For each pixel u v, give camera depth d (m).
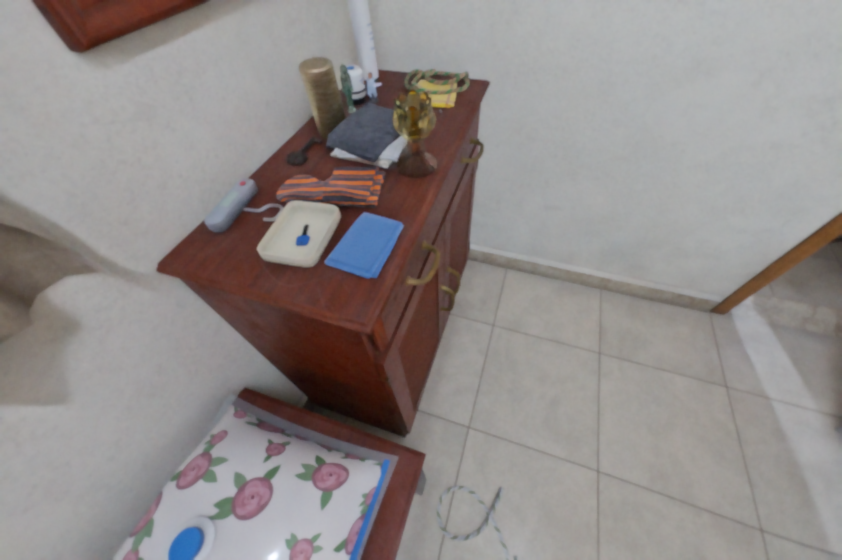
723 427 1.145
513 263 1.555
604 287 1.486
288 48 0.739
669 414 1.173
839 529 0.976
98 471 0.566
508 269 1.594
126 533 0.644
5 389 0.433
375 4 0.932
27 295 0.418
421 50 0.984
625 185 1.106
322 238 0.541
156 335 0.599
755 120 0.871
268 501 0.524
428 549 0.973
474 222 1.455
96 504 0.577
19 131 0.393
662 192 1.086
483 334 1.389
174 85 0.534
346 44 0.936
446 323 1.339
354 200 0.607
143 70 0.492
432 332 1.077
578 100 0.955
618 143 1.011
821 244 1.054
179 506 0.522
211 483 0.542
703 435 1.131
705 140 0.936
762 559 0.944
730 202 1.046
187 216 0.602
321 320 0.484
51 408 0.483
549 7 0.820
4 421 0.439
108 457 0.575
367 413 1.027
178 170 0.568
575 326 1.395
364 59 0.870
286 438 0.643
